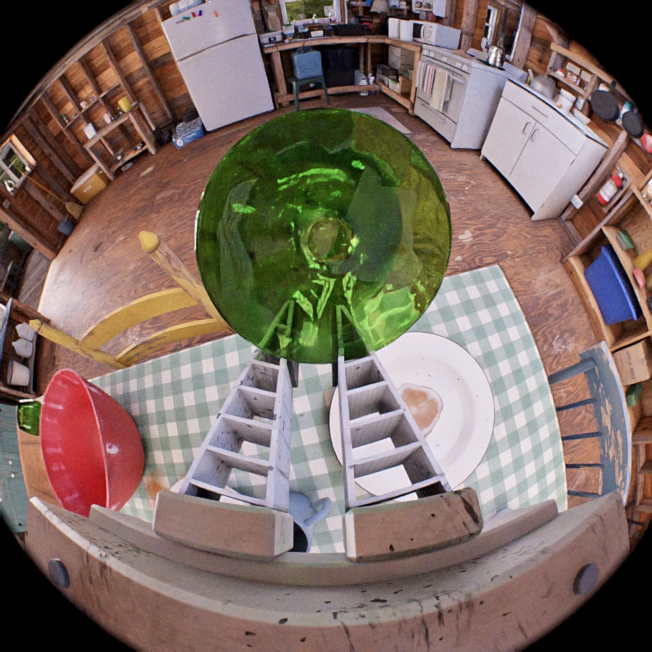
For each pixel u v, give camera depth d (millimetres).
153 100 1792
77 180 1864
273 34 1329
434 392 343
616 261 763
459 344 368
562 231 1313
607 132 484
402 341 358
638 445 618
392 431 66
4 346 934
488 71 847
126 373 395
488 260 1254
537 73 706
